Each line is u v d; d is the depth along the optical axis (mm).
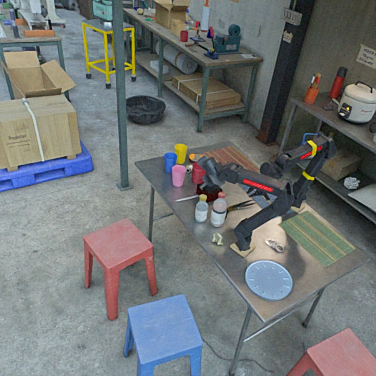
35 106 2645
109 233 1954
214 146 2290
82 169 2996
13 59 3157
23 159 2673
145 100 4065
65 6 6867
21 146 2604
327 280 1553
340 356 1591
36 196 2727
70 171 2940
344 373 1532
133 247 1902
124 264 1846
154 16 4387
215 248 1600
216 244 1620
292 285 1502
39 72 3304
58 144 2762
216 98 3907
